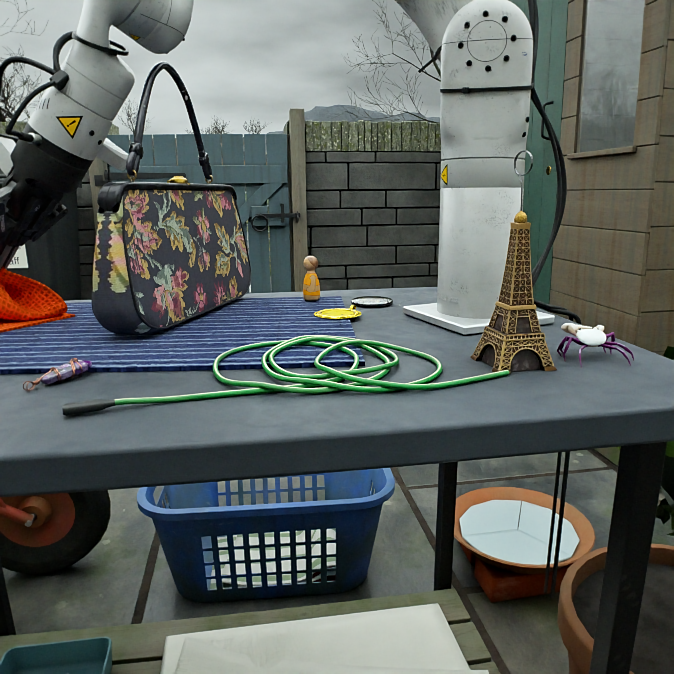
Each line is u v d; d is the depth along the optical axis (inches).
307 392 16.52
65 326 25.08
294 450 13.81
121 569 55.36
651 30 63.60
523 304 18.54
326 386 16.69
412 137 119.76
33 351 20.96
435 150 121.10
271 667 31.55
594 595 35.56
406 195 122.32
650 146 65.27
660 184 65.83
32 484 12.99
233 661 31.66
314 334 23.19
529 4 24.27
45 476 12.99
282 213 114.55
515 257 18.24
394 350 21.27
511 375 18.17
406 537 60.45
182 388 17.27
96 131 23.50
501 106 22.50
